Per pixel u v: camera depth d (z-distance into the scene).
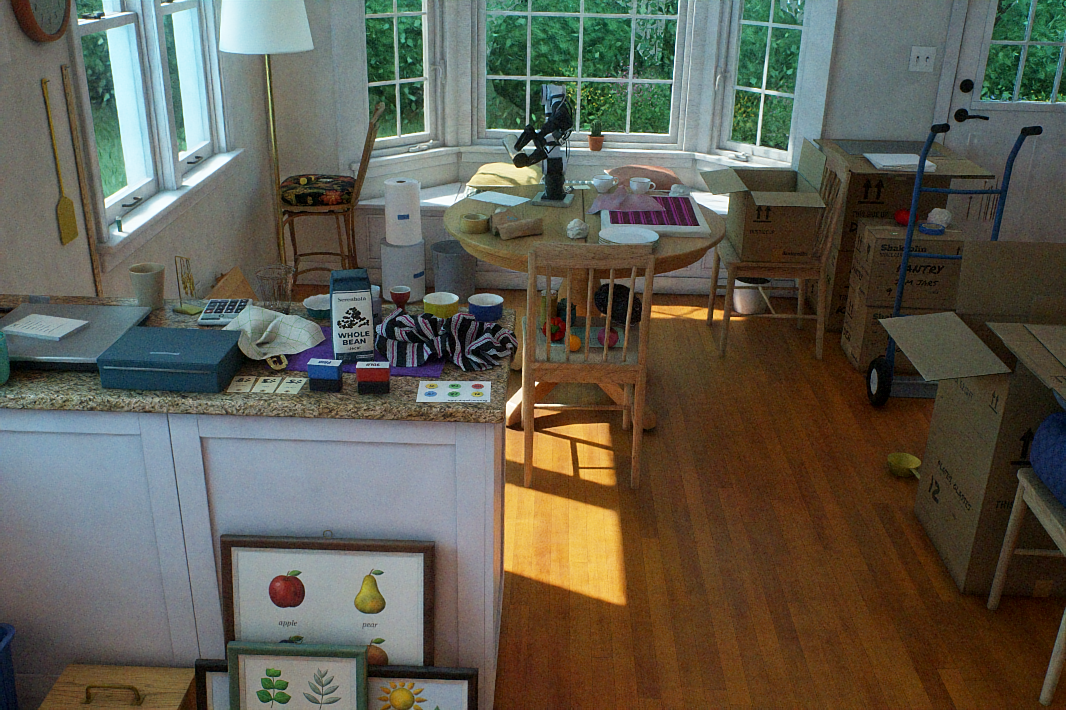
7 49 2.668
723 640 2.806
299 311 2.530
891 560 3.176
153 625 2.326
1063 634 2.517
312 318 2.488
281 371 2.200
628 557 3.159
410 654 2.255
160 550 2.235
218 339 2.182
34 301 2.468
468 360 2.263
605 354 3.384
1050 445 2.617
